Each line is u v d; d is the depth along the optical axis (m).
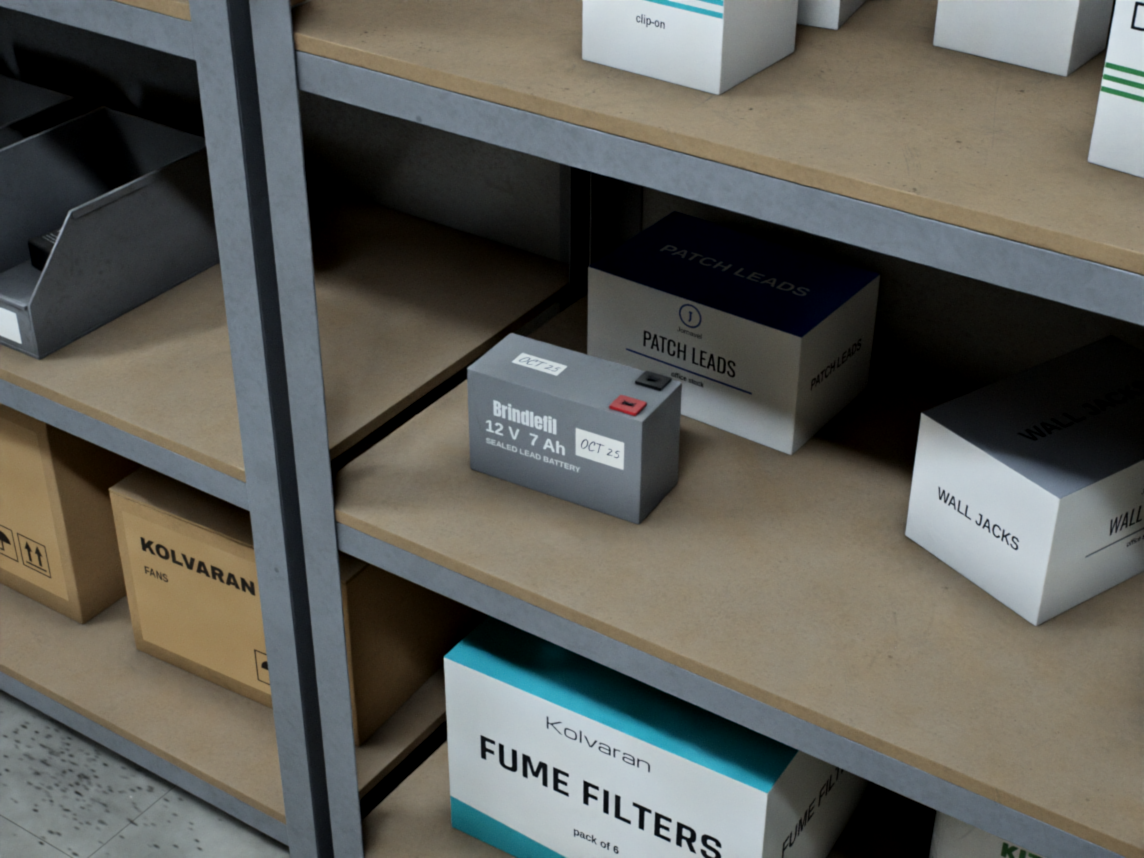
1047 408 1.246
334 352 1.524
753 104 1.024
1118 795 1.073
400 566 1.313
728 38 1.022
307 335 1.247
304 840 1.567
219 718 1.680
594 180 1.569
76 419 1.469
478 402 1.331
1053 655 1.185
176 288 1.622
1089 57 1.084
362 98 1.115
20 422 1.687
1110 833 1.046
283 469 1.347
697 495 1.343
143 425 1.423
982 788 1.085
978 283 1.431
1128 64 0.917
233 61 1.163
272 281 1.267
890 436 1.415
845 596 1.238
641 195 1.583
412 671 1.694
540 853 1.509
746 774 1.339
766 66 1.072
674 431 1.319
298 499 1.376
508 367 1.322
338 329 1.559
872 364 1.512
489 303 1.601
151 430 1.417
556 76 1.060
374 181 1.769
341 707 1.437
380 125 1.728
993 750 1.106
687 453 1.392
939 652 1.187
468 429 1.421
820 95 1.037
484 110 1.062
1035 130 0.994
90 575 1.783
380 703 1.656
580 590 1.242
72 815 1.734
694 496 1.342
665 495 1.339
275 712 1.497
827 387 1.406
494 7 1.164
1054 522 1.163
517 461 1.340
